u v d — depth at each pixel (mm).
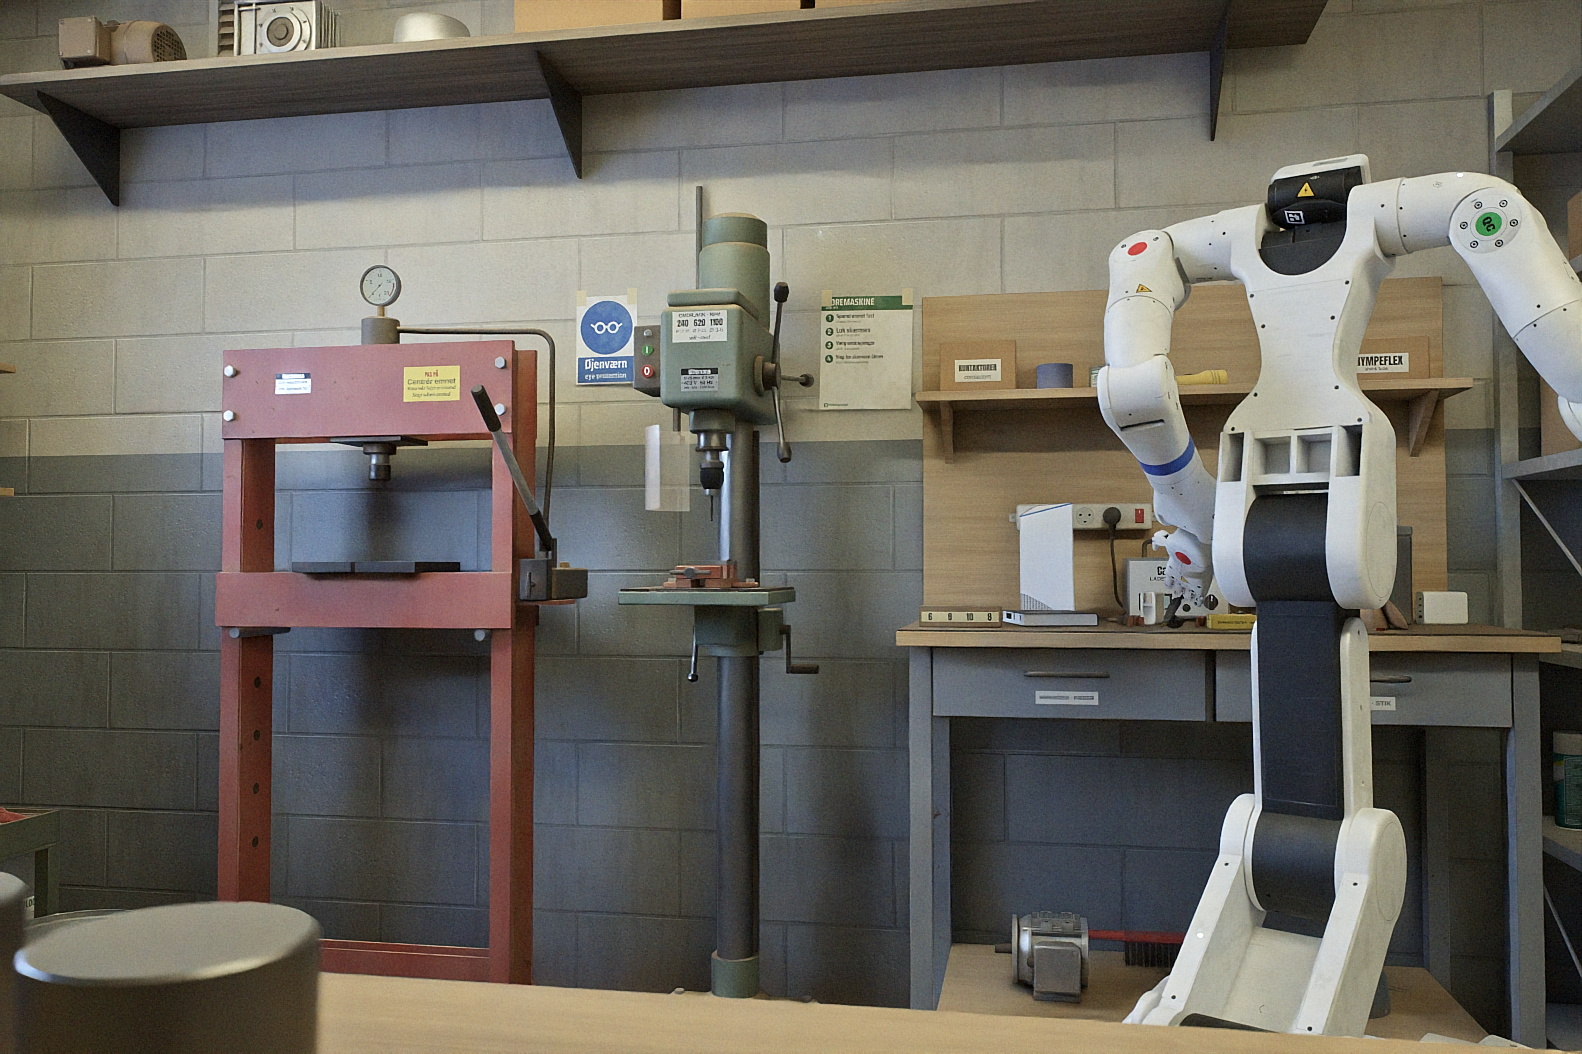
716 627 2617
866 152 2939
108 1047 209
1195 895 2754
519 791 2848
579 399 3047
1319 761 1689
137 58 3023
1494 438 2669
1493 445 2674
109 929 239
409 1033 309
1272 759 1729
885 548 2901
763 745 2939
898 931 2869
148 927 240
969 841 2846
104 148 3242
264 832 2935
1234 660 2219
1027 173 2870
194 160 3258
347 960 2814
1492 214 1598
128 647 3248
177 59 3164
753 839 2773
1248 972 1695
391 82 2980
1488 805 2654
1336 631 1674
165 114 3189
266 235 3214
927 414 2874
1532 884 2121
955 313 2869
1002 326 2849
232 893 2837
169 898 3204
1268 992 1659
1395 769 2689
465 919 3058
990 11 2602
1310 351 1720
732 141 2998
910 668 2322
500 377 2751
